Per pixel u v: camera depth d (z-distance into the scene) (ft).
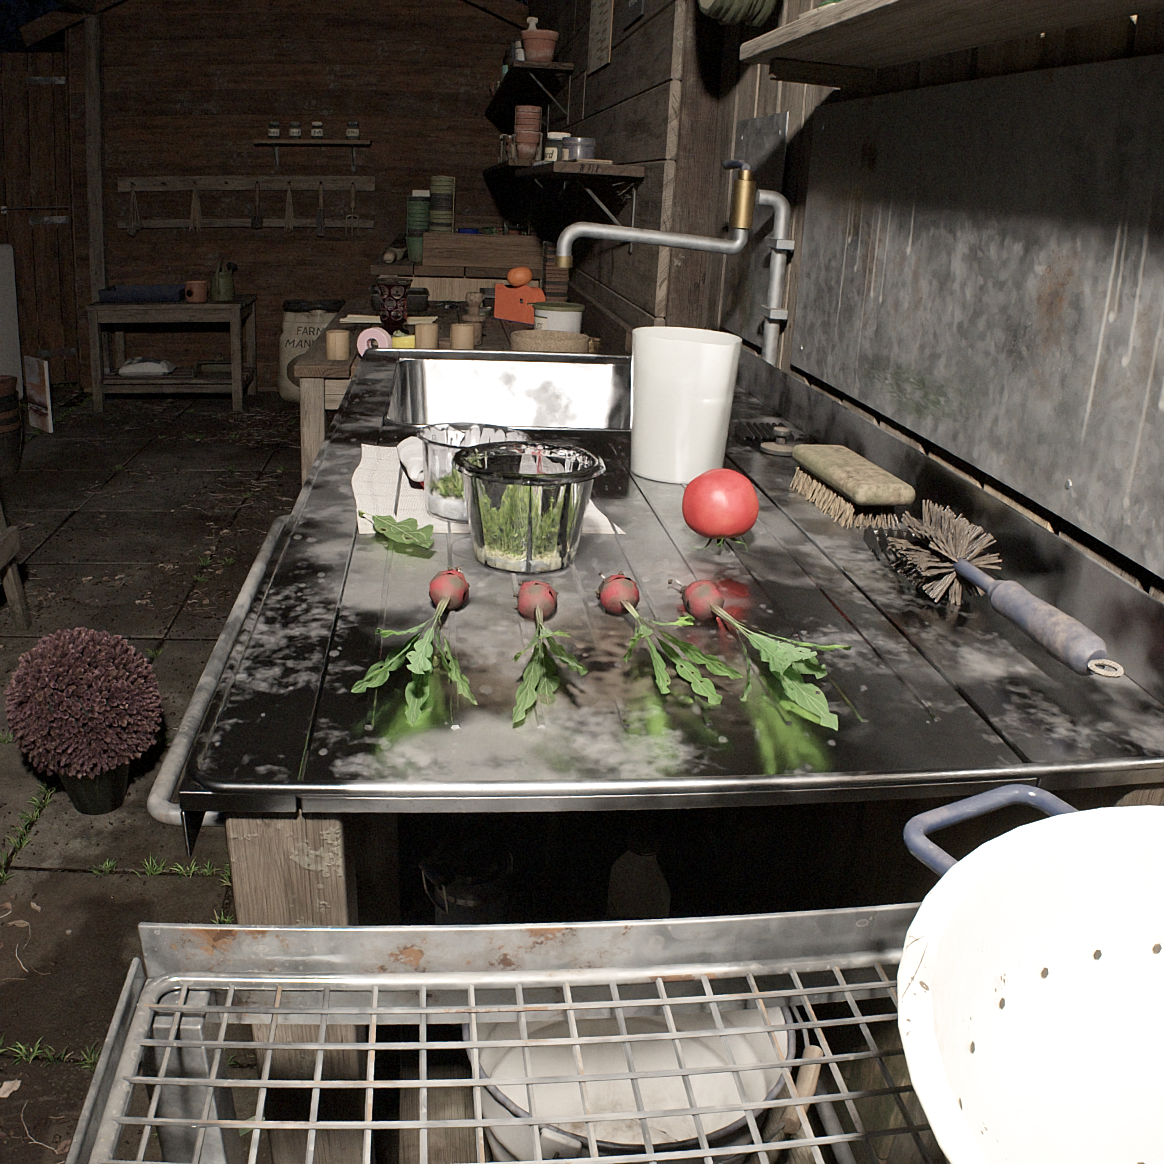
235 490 13.204
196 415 17.229
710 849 5.969
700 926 1.450
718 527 2.772
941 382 3.324
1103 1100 1.102
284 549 2.671
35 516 11.871
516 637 2.268
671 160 6.230
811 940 1.486
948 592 2.626
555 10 12.555
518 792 1.678
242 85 17.208
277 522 3.659
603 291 8.639
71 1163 1.033
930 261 3.372
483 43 17.441
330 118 17.619
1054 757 1.853
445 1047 1.284
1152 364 2.242
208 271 18.329
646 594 2.530
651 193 6.639
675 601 2.512
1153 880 1.214
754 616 2.448
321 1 16.847
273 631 2.211
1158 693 2.086
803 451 3.437
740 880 4.652
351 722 1.877
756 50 3.651
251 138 17.563
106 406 17.698
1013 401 2.877
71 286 18.699
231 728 1.814
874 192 3.808
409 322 8.847
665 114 6.211
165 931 1.359
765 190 4.697
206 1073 1.336
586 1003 1.371
